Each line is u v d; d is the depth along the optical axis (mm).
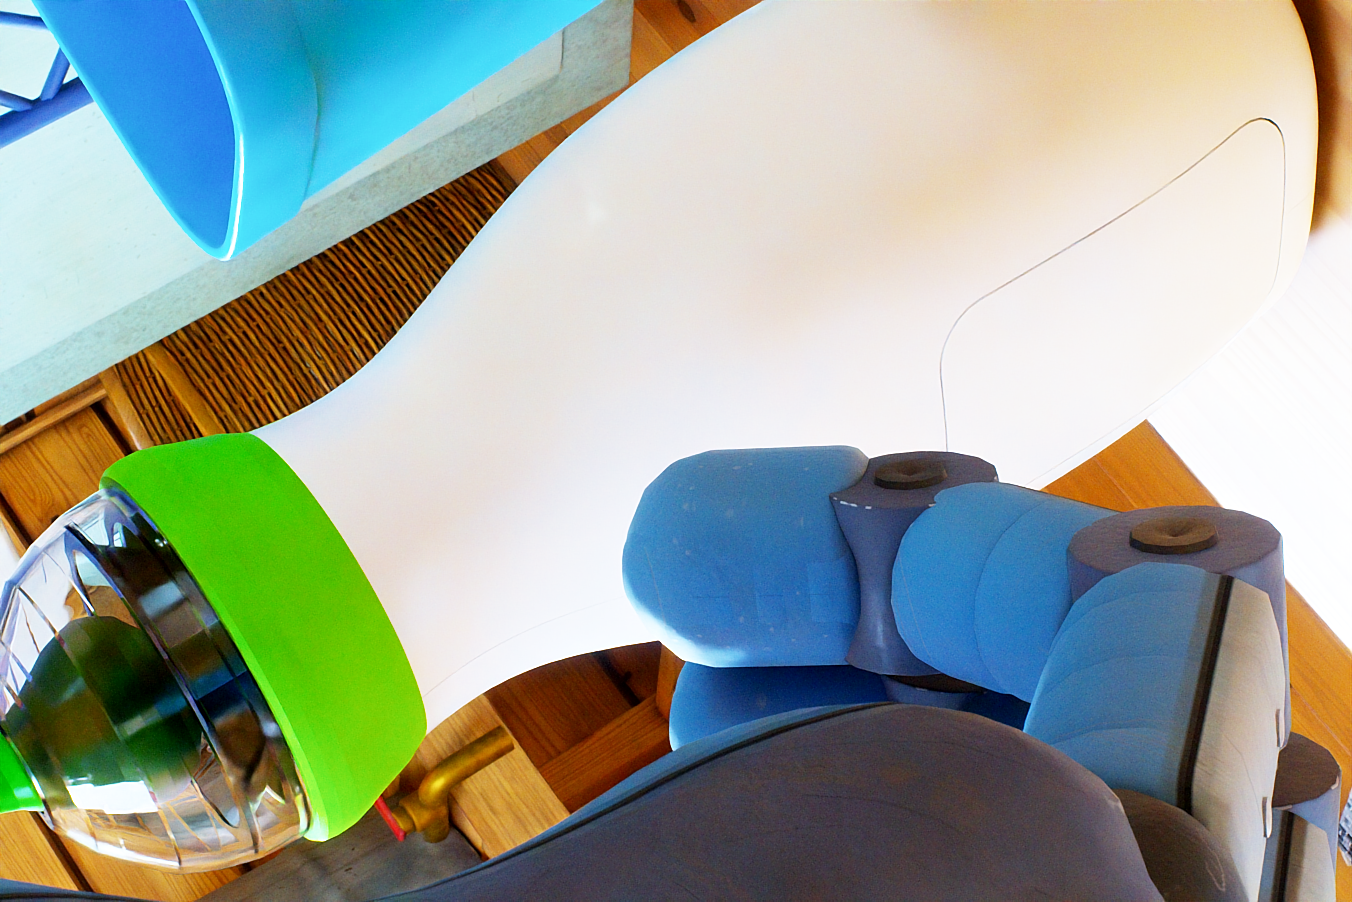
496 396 287
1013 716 194
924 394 294
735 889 125
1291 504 369
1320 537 367
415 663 284
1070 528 180
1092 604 168
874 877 127
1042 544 179
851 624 192
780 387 285
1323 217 330
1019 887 129
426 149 2129
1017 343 298
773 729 135
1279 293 331
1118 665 156
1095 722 150
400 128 345
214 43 303
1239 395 366
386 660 281
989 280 292
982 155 290
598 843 128
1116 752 146
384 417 288
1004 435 306
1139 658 157
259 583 274
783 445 288
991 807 131
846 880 126
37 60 1772
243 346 2718
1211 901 137
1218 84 301
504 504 285
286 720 274
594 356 285
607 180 294
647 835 128
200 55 364
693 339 284
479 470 285
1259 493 375
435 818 2248
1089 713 151
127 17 364
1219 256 312
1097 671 156
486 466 285
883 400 291
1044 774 134
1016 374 301
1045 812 133
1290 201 317
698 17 2282
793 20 302
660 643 3023
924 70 294
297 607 275
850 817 128
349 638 278
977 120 291
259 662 273
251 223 335
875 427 293
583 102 2215
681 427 285
